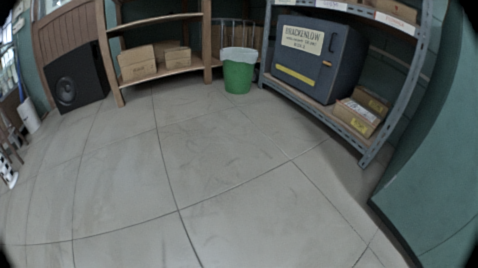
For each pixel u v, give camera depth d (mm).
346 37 423
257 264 284
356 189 433
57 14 354
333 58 505
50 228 199
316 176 480
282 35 683
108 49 535
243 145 578
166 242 306
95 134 578
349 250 283
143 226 325
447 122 104
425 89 353
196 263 277
